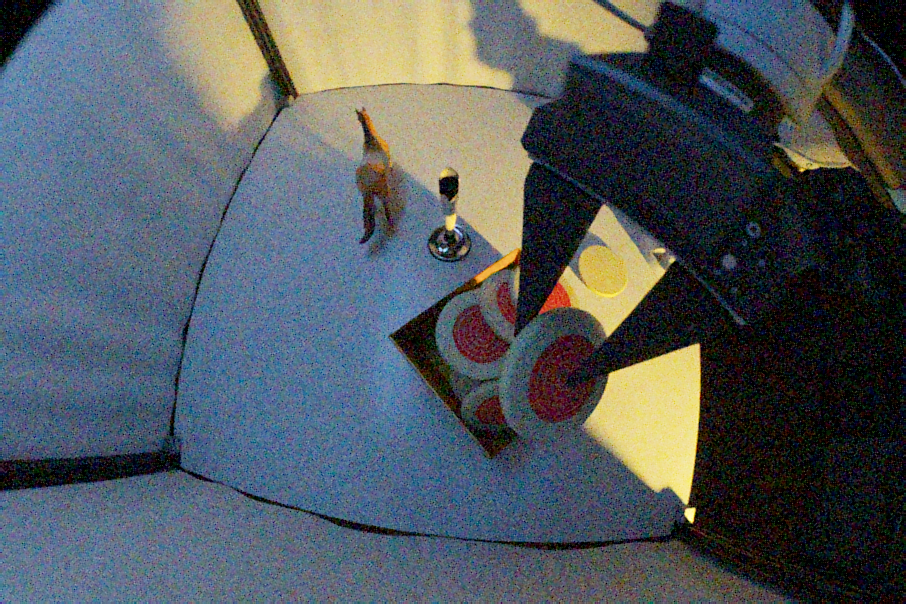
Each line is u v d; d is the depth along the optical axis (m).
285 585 0.249
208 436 0.469
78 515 0.158
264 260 0.515
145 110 0.219
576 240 0.139
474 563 0.370
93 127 0.138
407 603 0.261
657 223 0.096
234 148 0.486
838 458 0.974
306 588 0.257
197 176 0.418
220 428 0.472
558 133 0.052
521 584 0.319
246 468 0.463
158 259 0.389
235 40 0.309
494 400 0.364
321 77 0.546
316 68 0.511
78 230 0.195
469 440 0.471
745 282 0.079
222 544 0.277
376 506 0.457
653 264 0.500
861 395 1.000
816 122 0.060
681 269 0.105
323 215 0.526
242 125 0.483
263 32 0.338
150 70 0.177
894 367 0.623
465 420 0.389
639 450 0.467
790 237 0.629
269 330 0.496
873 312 0.469
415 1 0.337
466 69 0.534
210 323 0.499
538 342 0.193
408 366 0.487
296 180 0.541
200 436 0.469
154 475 0.379
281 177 0.544
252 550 0.287
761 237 0.066
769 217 0.060
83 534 0.136
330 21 0.371
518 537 0.449
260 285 0.508
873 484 0.570
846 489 0.819
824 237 0.481
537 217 0.142
